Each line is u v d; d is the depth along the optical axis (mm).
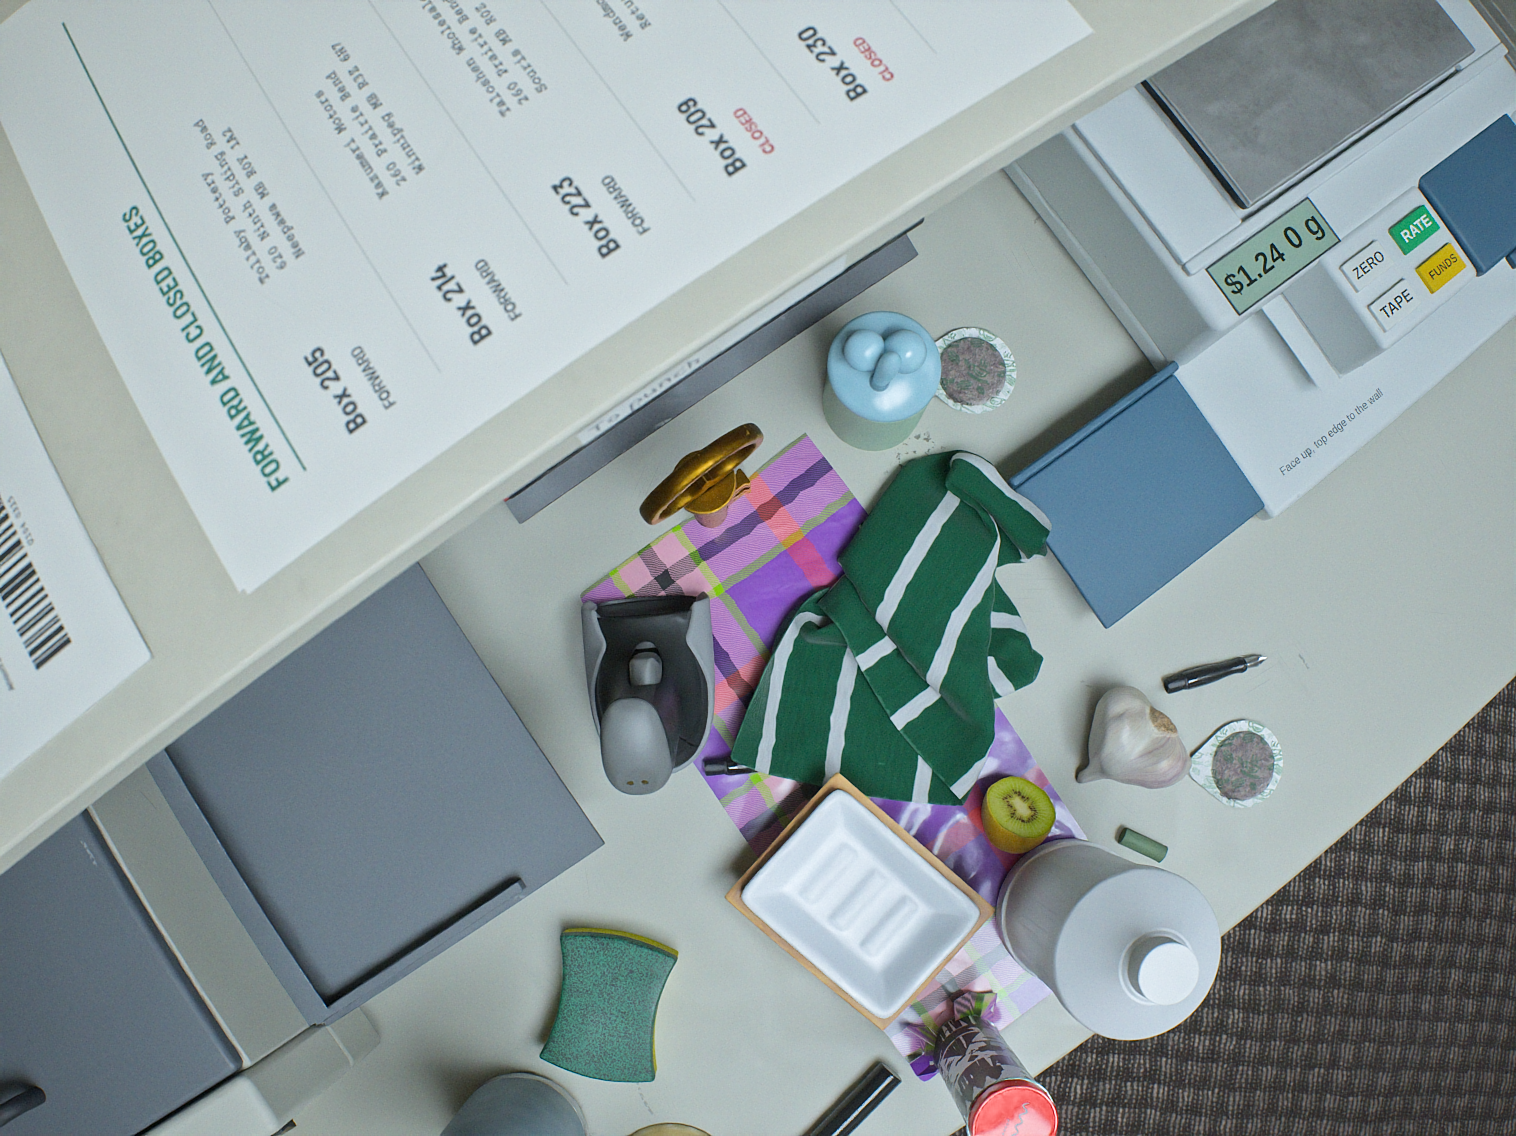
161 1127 568
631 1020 745
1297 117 677
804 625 785
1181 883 612
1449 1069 1600
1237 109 677
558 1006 750
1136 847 772
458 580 803
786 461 809
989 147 343
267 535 330
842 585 788
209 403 335
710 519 768
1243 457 777
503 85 344
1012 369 811
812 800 750
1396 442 810
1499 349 818
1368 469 808
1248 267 697
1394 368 784
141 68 347
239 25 348
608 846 784
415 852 710
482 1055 769
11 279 341
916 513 783
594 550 805
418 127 343
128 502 333
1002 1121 605
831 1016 772
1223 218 692
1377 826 1643
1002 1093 606
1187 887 611
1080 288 822
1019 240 826
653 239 339
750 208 340
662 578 802
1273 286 695
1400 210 702
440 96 344
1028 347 818
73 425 336
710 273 339
